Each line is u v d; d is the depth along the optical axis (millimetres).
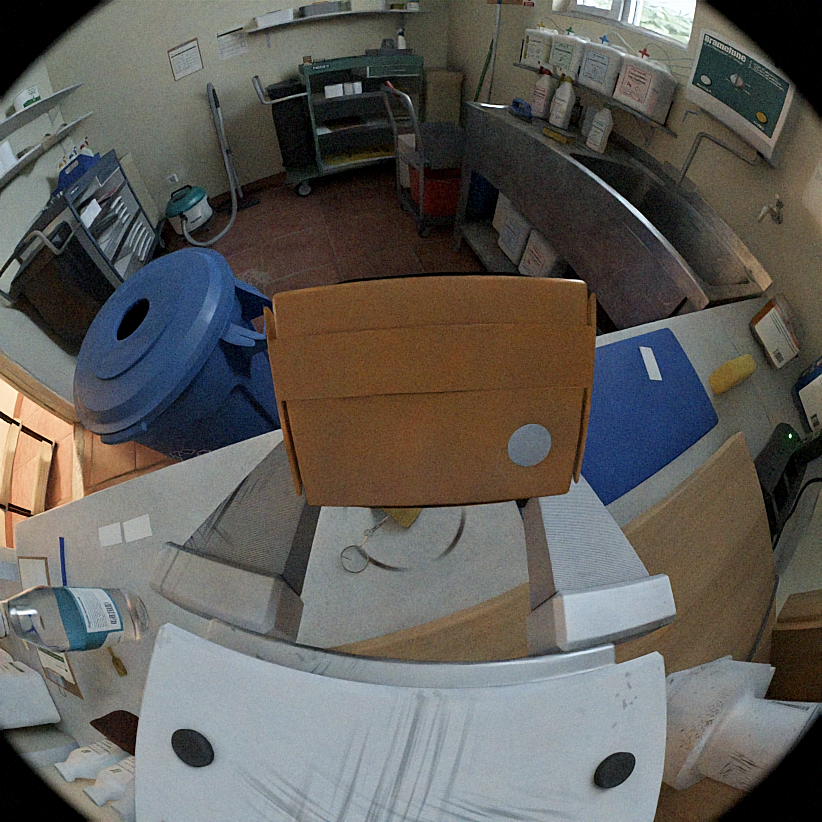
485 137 878
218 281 636
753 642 121
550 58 599
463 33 977
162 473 285
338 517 275
